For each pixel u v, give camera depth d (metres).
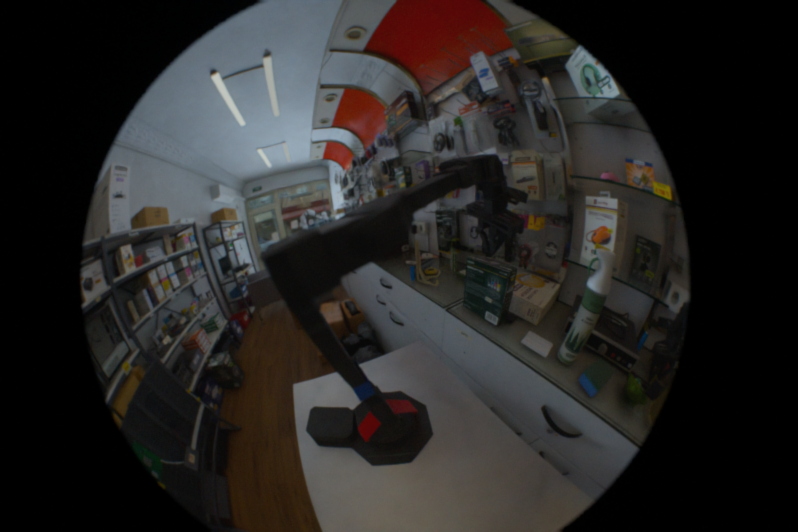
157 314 0.610
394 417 0.217
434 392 0.394
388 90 0.912
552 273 0.458
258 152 2.104
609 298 0.237
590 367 0.153
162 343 0.549
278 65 0.470
